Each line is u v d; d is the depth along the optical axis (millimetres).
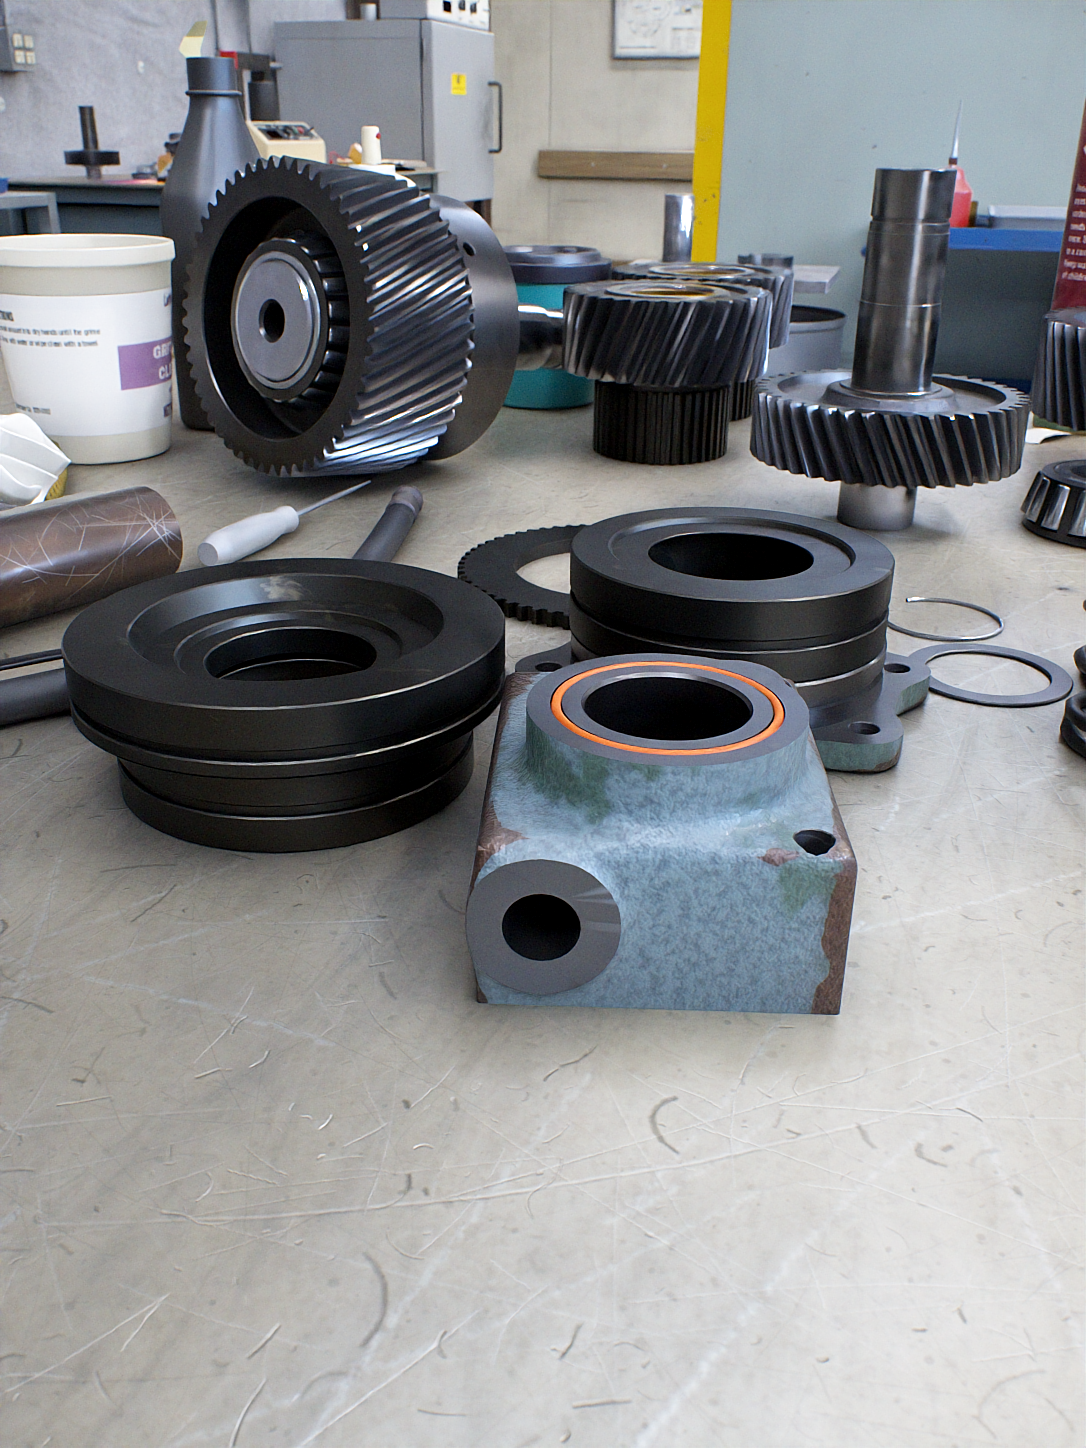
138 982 332
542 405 1012
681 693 357
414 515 703
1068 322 772
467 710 403
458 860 389
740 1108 292
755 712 332
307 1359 231
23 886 373
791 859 306
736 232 2843
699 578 454
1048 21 2534
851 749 440
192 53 878
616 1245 256
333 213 697
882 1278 249
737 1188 270
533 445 902
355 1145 280
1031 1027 320
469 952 346
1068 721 474
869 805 424
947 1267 252
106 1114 288
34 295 782
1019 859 394
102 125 4022
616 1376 229
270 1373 228
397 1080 299
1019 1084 300
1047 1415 223
